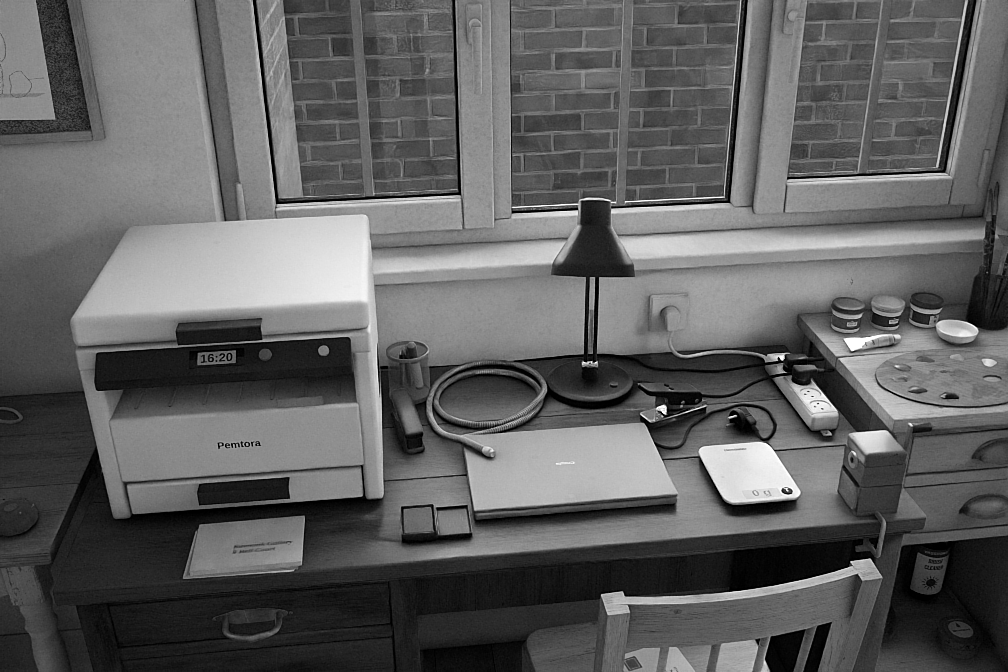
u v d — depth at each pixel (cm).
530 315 202.6
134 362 144.2
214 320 144.4
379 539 153.8
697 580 237.0
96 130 174.4
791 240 203.1
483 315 201.3
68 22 166.6
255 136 186.3
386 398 193.2
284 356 146.2
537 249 200.0
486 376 200.7
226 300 147.0
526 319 202.9
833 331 201.5
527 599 233.3
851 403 192.4
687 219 206.7
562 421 184.7
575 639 175.1
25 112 172.0
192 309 144.4
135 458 152.8
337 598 152.8
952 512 184.1
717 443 177.3
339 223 176.7
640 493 159.9
